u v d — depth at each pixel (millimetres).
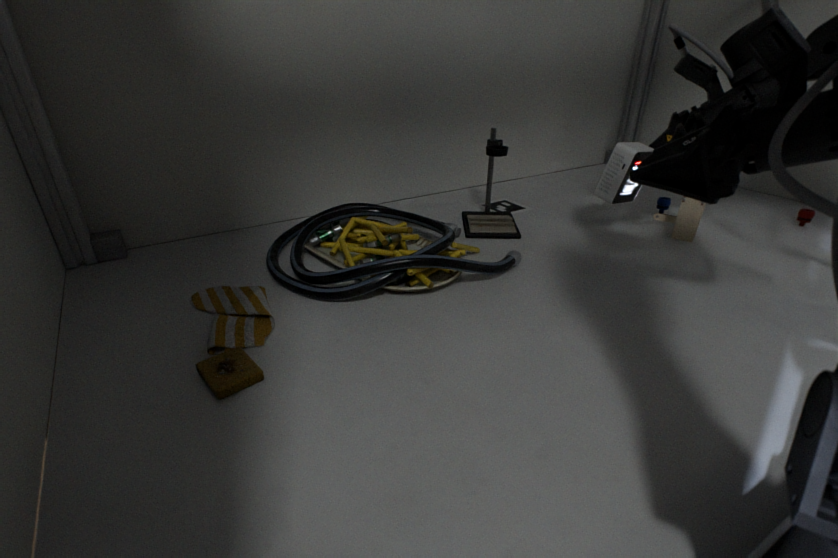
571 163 1220
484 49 942
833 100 361
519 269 688
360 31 799
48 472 362
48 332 494
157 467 367
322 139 842
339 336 531
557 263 708
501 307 590
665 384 459
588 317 570
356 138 875
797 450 225
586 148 1227
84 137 659
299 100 793
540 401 437
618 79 1183
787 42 359
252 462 372
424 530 321
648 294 623
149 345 513
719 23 1033
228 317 549
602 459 377
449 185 1038
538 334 536
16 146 595
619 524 326
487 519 329
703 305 597
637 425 410
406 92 891
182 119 713
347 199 918
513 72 1003
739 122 414
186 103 707
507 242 780
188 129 723
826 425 203
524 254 737
